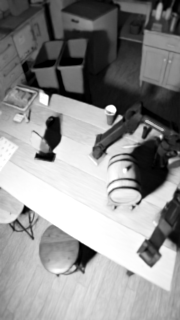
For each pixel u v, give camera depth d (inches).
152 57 87.44
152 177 41.95
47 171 45.10
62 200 40.85
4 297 55.77
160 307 51.46
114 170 32.98
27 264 60.79
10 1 90.34
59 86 68.72
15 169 46.17
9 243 64.89
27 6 99.10
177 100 97.17
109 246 35.08
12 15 96.30
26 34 94.65
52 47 72.95
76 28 100.94
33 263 60.88
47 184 43.21
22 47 95.00
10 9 94.09
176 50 78.83
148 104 96.78
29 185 43.44
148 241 24.78
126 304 52.72
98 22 92.87
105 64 116.79
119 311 51.93
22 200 41.52
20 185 43.62
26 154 48.40
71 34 107.28
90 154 45.80
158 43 80.82
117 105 97.92
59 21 127.60
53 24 131.75
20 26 87.36
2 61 85.09
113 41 111.19
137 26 118.32
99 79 111.48
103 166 44.54
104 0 167.87
